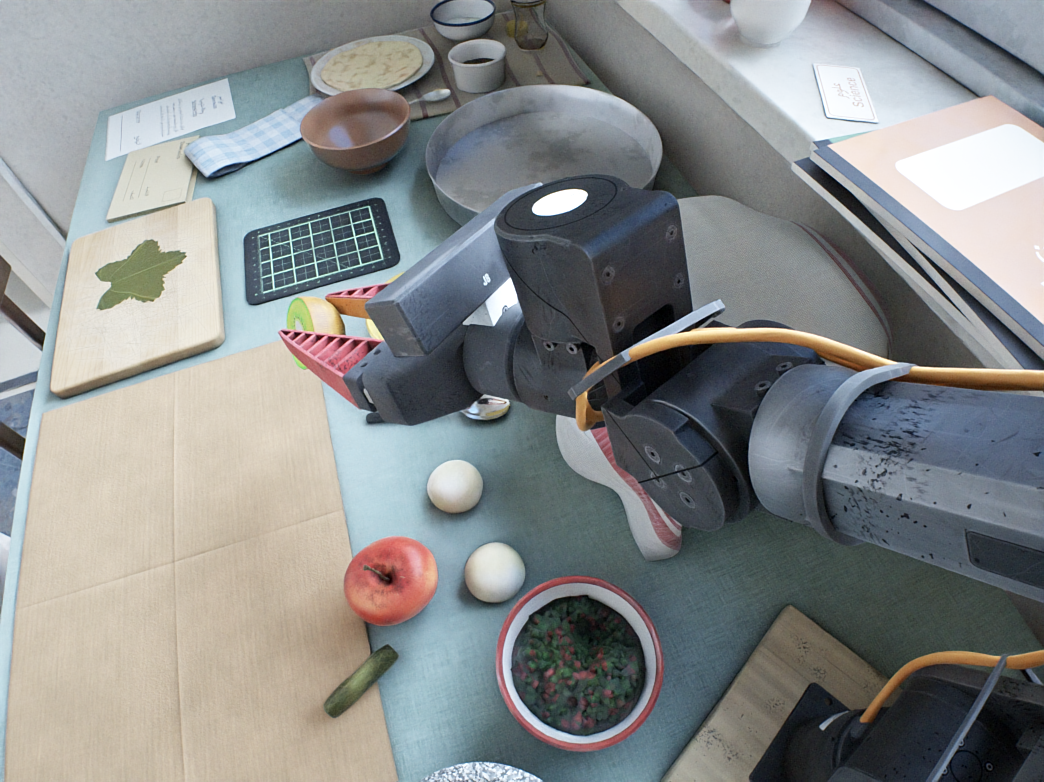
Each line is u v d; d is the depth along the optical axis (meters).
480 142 0.768
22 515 0.495
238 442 0.524
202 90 0.918
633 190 0.226
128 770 0.374
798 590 0.427
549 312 0.241
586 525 0.467
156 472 0.510
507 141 0.766
